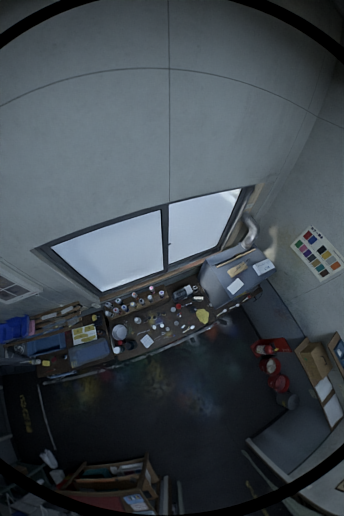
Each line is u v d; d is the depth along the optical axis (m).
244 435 1.039
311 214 0.792
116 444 1.043
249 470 0.665
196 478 0.709
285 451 0.525
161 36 0.163
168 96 0.314
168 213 0.853
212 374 1.603
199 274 1.559
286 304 1.239
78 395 1.411
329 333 0.774
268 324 1.572
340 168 0.484
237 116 0.418
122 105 0.299
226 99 0.355
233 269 1.181
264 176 0.772
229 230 1.317
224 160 0.585
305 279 0.976
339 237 0.631
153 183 0.563
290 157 0.696
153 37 0.162
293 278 1.101
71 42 0.118
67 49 0.129
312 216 0.789
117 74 0.226
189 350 1.815
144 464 0.772
